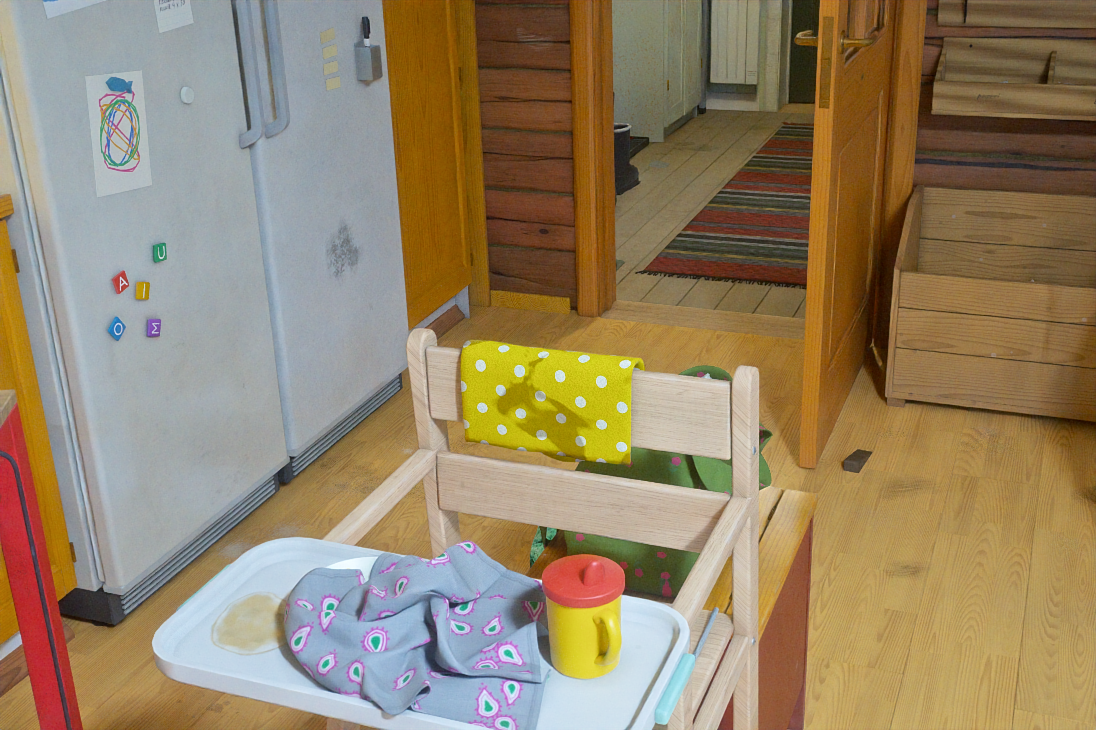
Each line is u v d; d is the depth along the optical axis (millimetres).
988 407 3375
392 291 3429
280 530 2974
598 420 1515
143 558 2591
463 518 2997
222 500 2819
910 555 2790
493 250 4232
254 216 2811
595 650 1152
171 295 2579
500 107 4037
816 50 6913
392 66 3508
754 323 4059
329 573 1264
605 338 3997
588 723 1109
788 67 6953
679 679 1141
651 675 1167
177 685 2452
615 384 1490
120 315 2446
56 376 2402
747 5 6668
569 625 1143
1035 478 3089
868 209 3514
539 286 4215
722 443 1478
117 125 2381
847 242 3241
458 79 3886
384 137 3299
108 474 2466
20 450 1502
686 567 1818
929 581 2696
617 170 5445
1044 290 3216
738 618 1581
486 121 4073
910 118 3583
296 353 3027
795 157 5961
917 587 2676
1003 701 2333
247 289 2817
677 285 4422
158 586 2694
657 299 4302
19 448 1498
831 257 3012
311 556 1371
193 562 2858
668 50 6174
